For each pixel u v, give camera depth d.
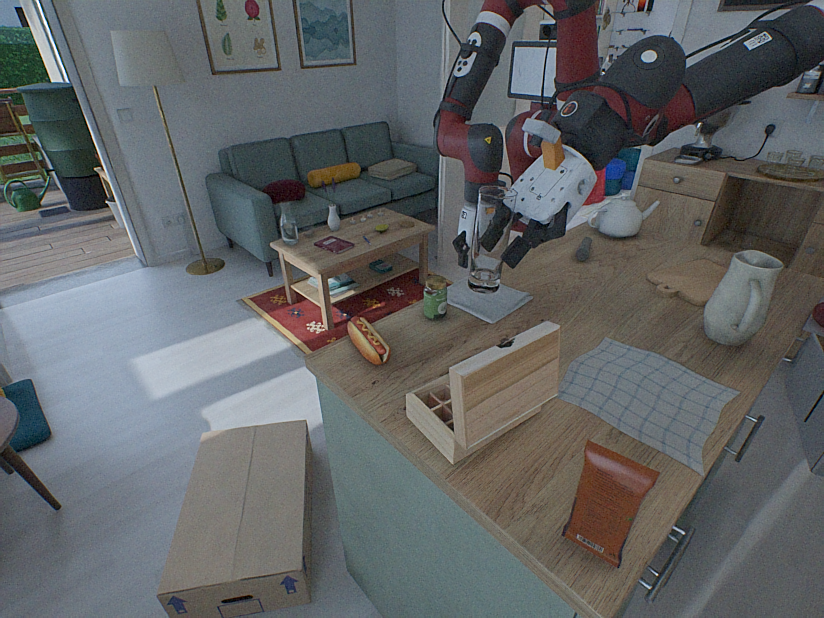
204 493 1.489
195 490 1.500
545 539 0.615
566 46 1.049
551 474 0.705
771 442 1.889
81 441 1.944
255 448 1.645
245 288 3.090
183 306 2.897
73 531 1.591
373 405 0.840
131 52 2.498
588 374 0.905
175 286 3.128
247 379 2.278
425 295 1.056
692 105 0.698
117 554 1.519
